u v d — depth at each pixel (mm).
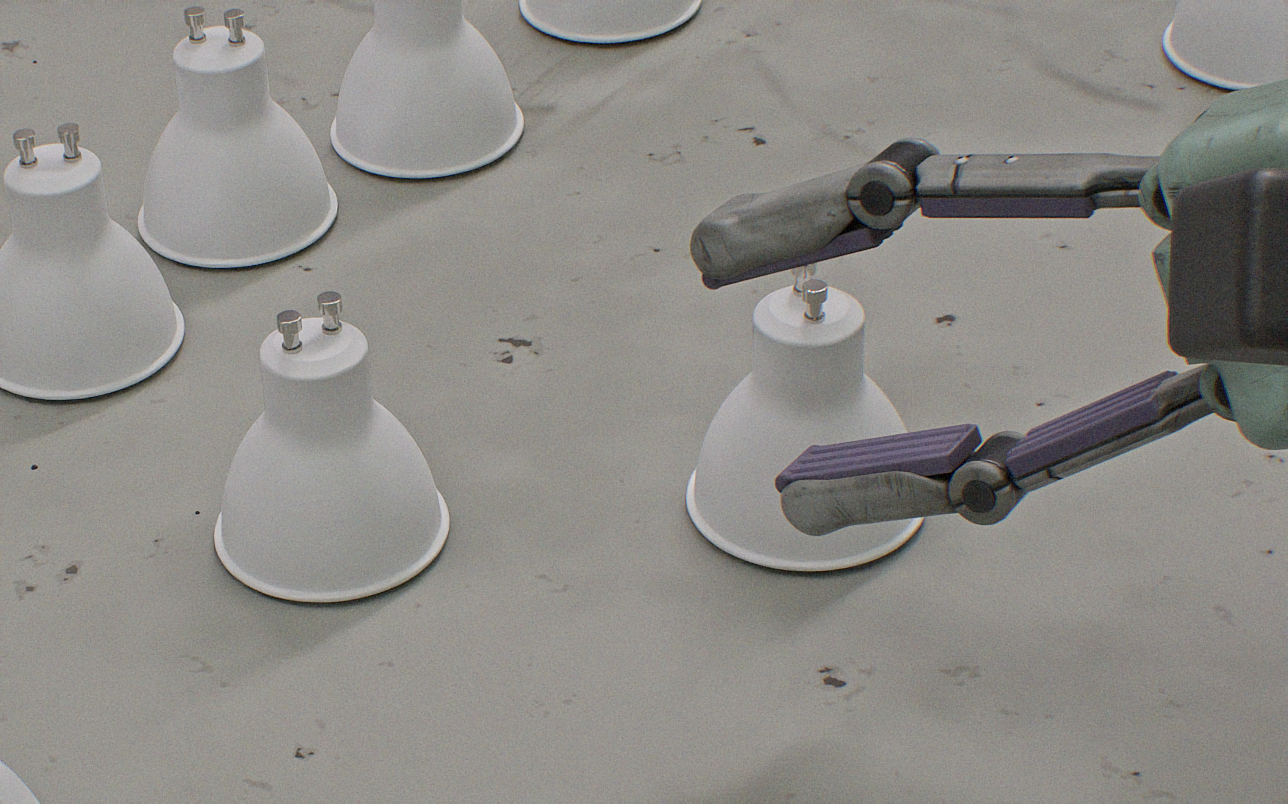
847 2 796
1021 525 604
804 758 553
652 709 568
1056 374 647
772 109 752
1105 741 549
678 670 576
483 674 580
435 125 731
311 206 714
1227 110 473
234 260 709
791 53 775
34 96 792
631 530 614
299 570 599
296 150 711
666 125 750
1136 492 610
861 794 543
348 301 696
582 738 563
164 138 714
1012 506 517
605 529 615
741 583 597
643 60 779
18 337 667
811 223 516
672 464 632
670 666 578
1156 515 603
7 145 772
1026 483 513
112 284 665
